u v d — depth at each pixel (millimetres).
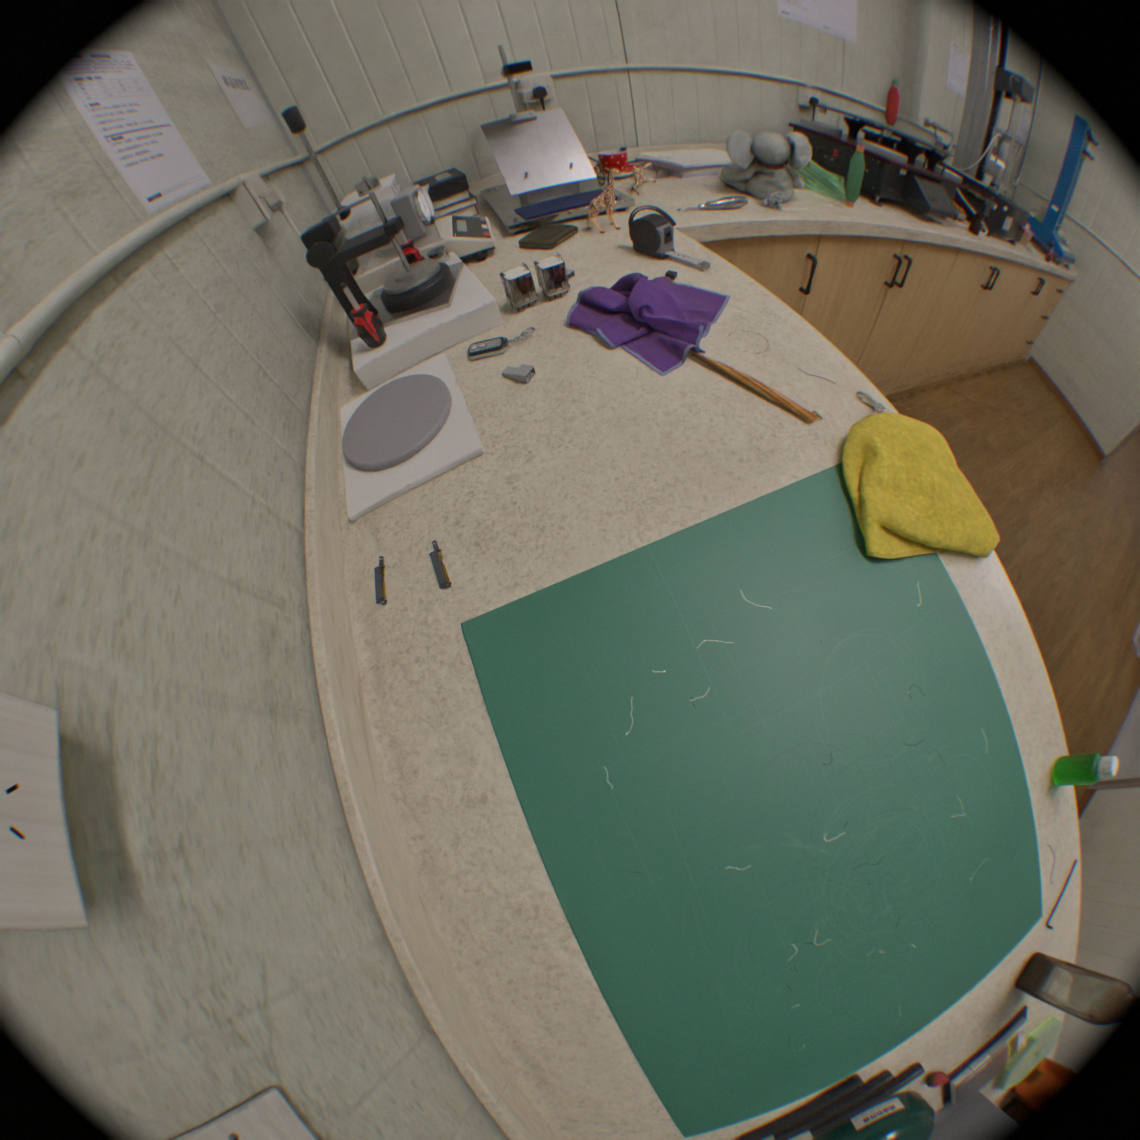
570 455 396
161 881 93
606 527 360
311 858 203
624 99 614
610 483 376
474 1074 156
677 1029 186
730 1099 133
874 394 365
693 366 416
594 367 438
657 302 424
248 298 328
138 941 60
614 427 400
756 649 296
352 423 451
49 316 63
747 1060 155
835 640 285
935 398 1325
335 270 403
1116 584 729
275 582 297
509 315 512
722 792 263
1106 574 775
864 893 202
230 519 258
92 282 91
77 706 91
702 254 517
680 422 389
